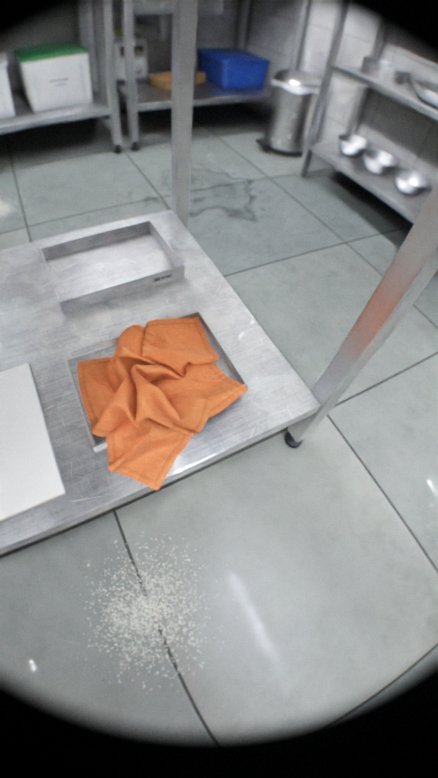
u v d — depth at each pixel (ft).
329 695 1.655
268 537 2.197
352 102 4.793
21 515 1.525
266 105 6.513
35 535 1.487
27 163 5.048
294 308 3.463
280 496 2.360
